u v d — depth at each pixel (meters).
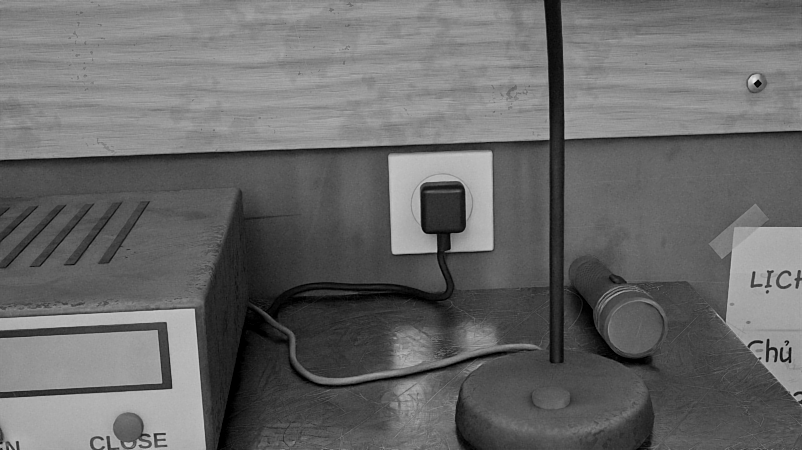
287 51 0.881
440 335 0.841
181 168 0.918
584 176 0.930
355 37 0.880
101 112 0.889
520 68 0.890
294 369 0.784
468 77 0.891
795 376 0.976
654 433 0.668
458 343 0.823
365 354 0.808
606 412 0.644
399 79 0.889
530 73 0.891
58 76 0.881
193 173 0.919
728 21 0.886
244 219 0.929
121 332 0.600
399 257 0.942
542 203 0.934
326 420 0.700
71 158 0.913
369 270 0.944
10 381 0.602
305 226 0.933
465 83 0.892
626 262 0.949
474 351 0.794
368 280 0.946
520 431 0.630
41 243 0.723
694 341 0.812
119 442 0.616
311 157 0.919
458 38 0.883
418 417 0.700
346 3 0.874
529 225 0.938
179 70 0.882
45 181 0.917
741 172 0.933
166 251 0.695
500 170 0.926
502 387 0.681
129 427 0.610
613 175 0.930
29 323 0.597
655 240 0.945
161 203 0.822
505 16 0.880
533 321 0.864
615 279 0.835
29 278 0.648
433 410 0.710
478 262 0.945
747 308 0.959
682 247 0.947
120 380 0.606
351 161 0.921
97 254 0.693
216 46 0.879
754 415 0.687
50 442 0.614
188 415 0.615
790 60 0.895
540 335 0.834
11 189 0.918
